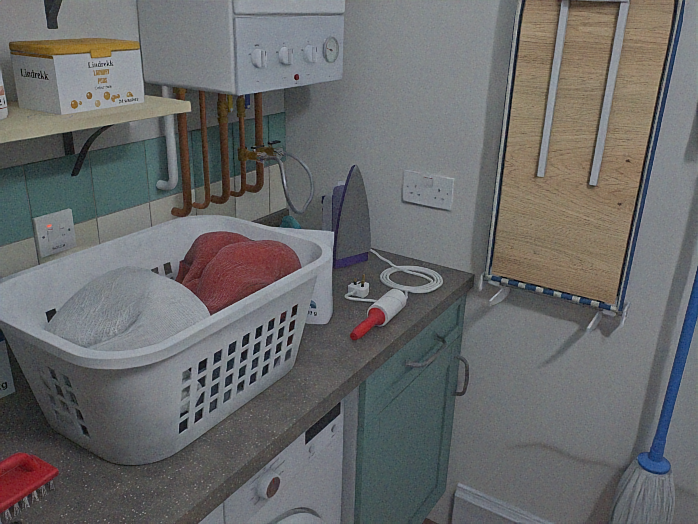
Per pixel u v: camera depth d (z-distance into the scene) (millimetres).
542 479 1861
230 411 1143
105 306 1030
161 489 974
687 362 1538
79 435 1038
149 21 1424
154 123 1555
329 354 1353
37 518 914
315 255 1279
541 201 1543
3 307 1065
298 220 2063
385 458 1590
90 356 866
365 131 1827
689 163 1406
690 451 1600
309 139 1942
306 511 1375
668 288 1510
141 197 1562
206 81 1387
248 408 1170
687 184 1421
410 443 1714
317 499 1388
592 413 1712
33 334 916
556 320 1687
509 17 1518
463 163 1695
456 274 1764
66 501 946
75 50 1123
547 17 1410
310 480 1341
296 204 2048
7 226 1292
